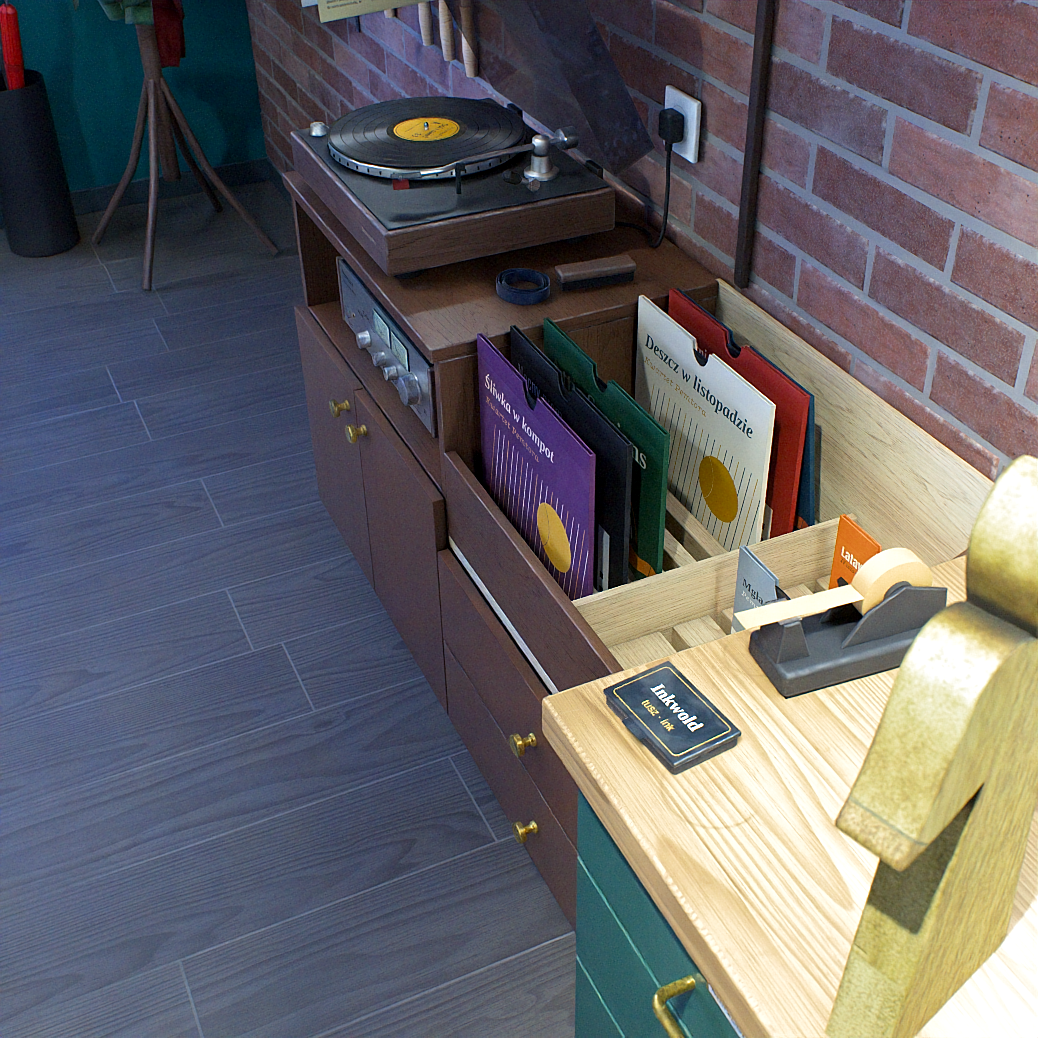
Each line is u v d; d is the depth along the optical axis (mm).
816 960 824
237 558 2637
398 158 1901
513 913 1937
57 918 1943
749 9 1610
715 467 1681
